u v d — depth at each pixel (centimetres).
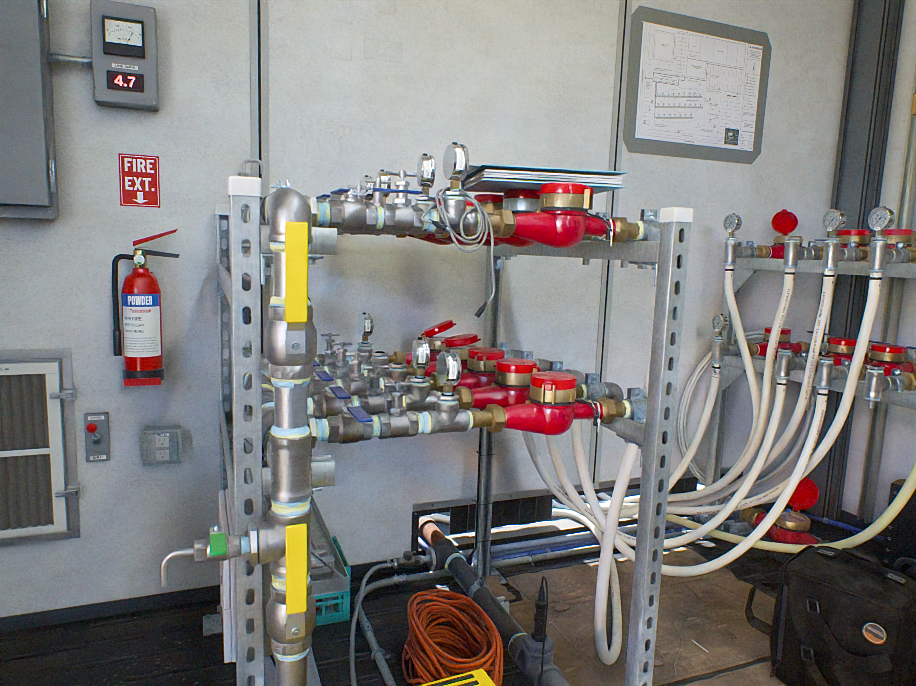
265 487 103.5
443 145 210.2
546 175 127.5
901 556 232.9
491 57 211.8
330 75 194.2
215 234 188.9
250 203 96.5
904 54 255.4
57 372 176.7
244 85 186.0
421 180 131.6
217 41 181.8
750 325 269.8
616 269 241.5
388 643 184.5
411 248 211.2
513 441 235.9
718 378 247.4
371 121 200.6
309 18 189.8
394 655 179.2
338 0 192.0
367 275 207.2
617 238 131.4
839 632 158.4
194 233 186.8
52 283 175.6
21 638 180.8
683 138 244.0
